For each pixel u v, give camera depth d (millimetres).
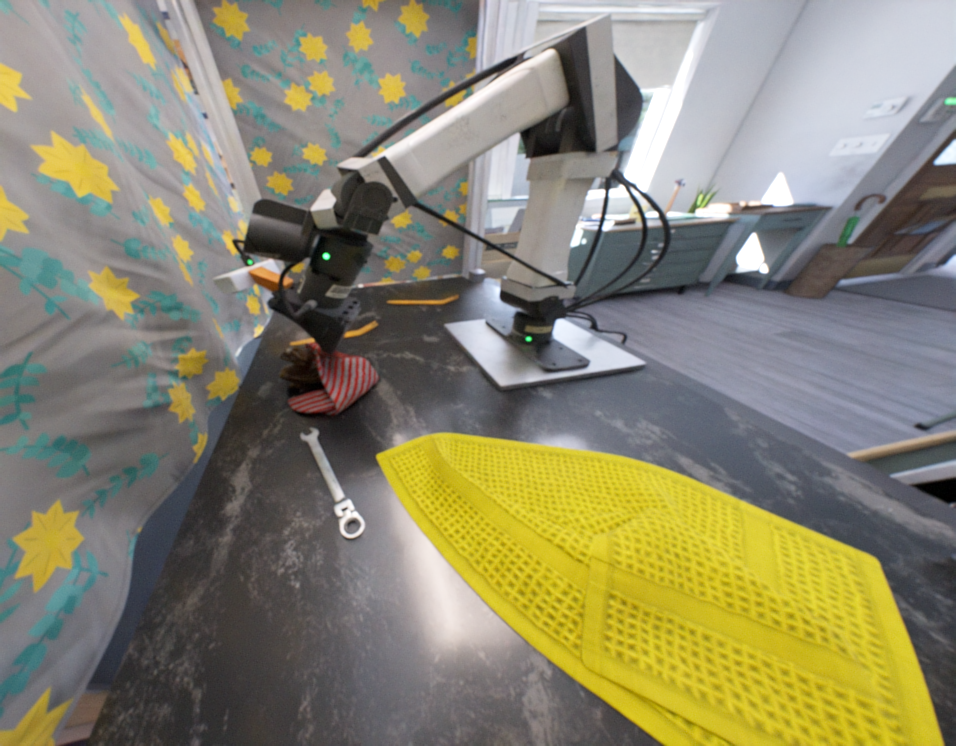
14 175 210
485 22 573
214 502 284
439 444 318
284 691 173
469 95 680
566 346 469
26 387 192
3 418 181
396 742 154
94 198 267
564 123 297
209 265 498
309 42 582
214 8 538
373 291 857
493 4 556
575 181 328
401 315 680
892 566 208
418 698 167
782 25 1968
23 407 190
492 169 2187
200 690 175
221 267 526
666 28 1919
